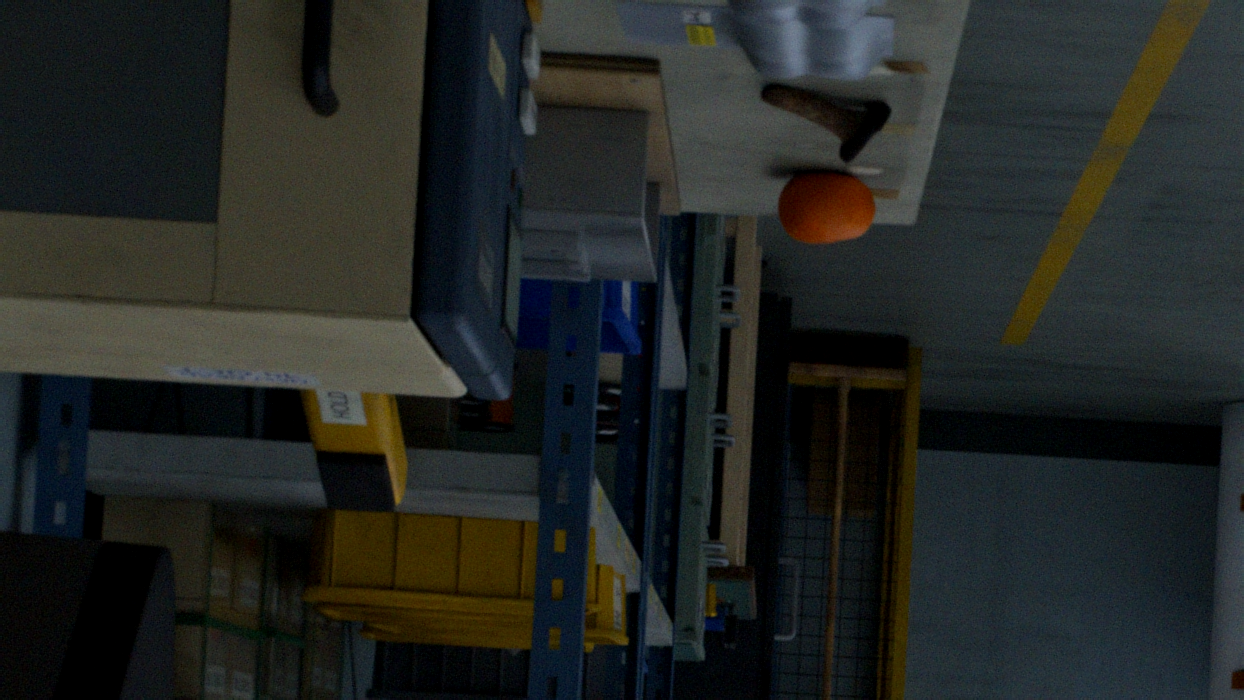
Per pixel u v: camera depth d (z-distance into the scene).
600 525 3.010
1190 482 9.965
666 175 2.376
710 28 1.964
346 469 2.322
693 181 2.458
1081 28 5.094
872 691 9.909
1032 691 9.927
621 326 3.653
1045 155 6.075
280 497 2.885
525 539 2.991
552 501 2.746
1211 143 5.892
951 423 9.943
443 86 1.336
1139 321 8.001
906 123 2.212
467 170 1.336
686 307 5.249
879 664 9.865
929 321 8.181
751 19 1.856
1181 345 8.359
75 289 1.328
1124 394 9.361
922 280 7.562
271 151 1.333
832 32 1.923
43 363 1.530
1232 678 9.312
